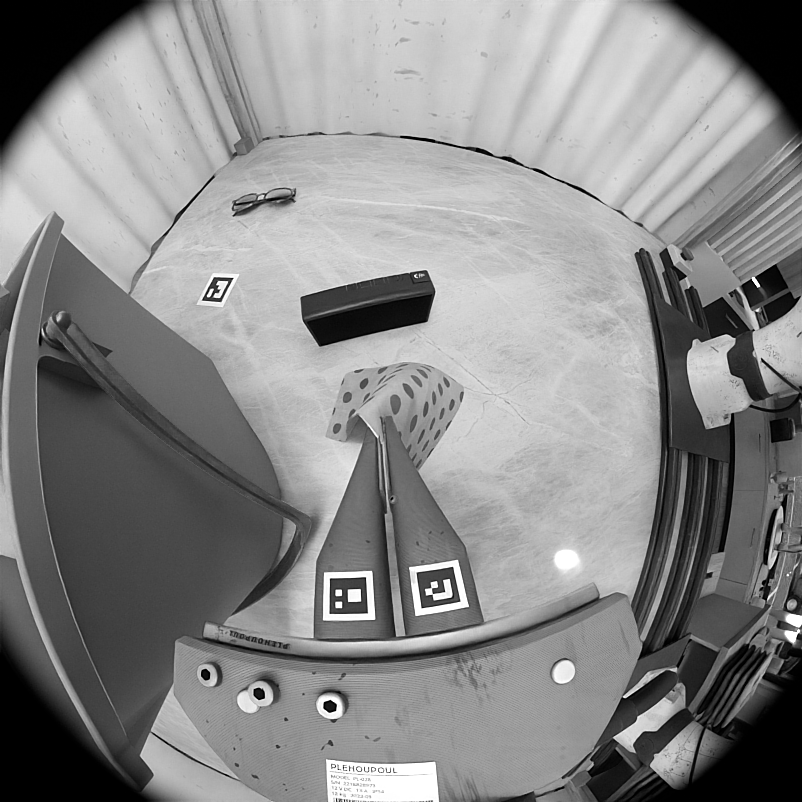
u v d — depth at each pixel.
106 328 0.096
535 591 0.252
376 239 0.342
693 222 0.329
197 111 0.225
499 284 0.338
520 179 0.414
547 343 0.323
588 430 0.301
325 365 0.297
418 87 0.298
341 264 0.329
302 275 0.322
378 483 0.084
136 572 0.057
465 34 0.164
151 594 0.060
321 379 0.293
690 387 0.292
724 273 0.481
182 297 0.307
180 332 0.294
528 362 0.314
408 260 0.336
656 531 0.262
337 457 0.276
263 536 0.199
